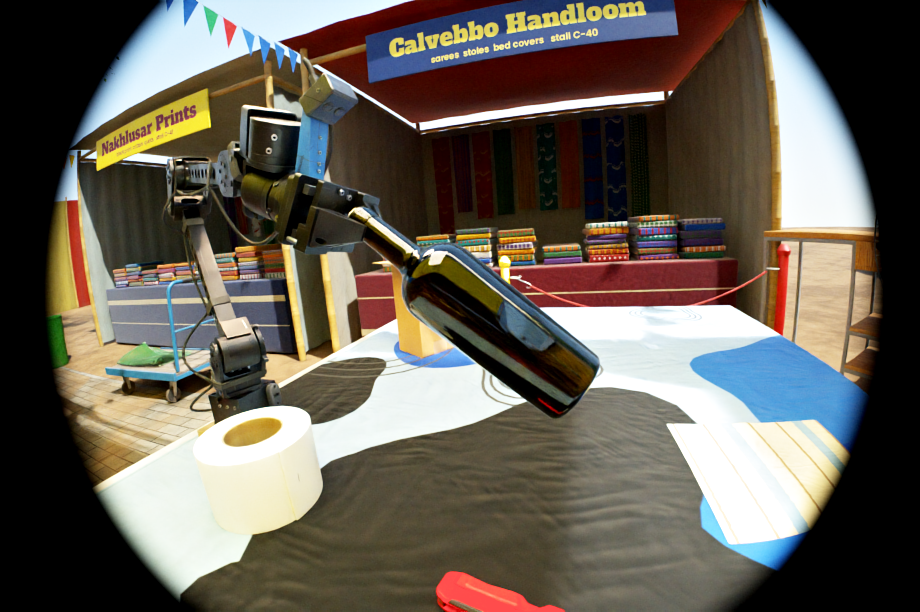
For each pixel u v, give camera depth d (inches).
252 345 25.11
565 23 90.79
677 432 22.38
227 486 15.73
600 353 37.85
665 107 176.24
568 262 113.98
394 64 104.40
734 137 104.77
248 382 26.09
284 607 12.39
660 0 83.52
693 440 21.29
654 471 19.07
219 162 17.29
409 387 33.09
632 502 17.02
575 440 22.93
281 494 16.81
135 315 166.28
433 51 100.88
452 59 100.01
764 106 85.14
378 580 13.83
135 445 76.56
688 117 144.60
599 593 12.44
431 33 100.03
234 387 25.34
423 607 12.54
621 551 14.25
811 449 18.10
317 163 15.00
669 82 167.01
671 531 14.85
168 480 20.28
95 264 170.00
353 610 12.43
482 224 212.01
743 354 33.52
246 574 13.88
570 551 14.62
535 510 17.29
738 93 99.49
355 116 143.65
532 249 116.15
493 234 124.75
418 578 13.88
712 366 31.73
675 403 26.11
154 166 204.38
